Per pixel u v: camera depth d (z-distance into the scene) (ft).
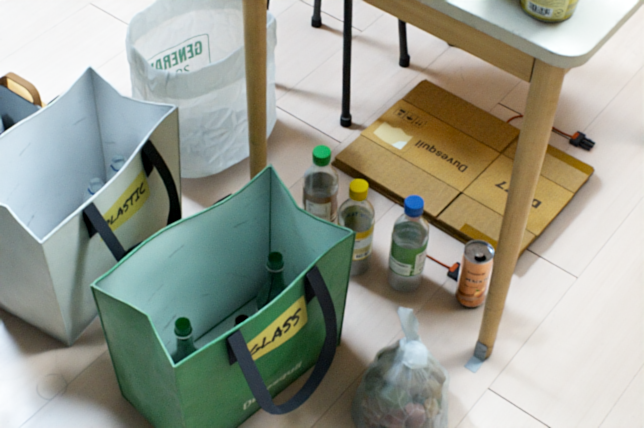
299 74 7.826
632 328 6.350
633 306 6.460
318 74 7.830
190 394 5.230
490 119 7.396
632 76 7.877
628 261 6.695
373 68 7.884
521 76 4.757
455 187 6.961
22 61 7.879
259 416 5.913
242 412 5.742
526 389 6.056
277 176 5.769
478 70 7.890
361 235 6.292
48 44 8.013
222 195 7.014
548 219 6.791
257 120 6.247
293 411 5.938
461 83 7.790
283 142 7.352
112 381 6.047
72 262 5.785
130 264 5.438
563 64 4.383
